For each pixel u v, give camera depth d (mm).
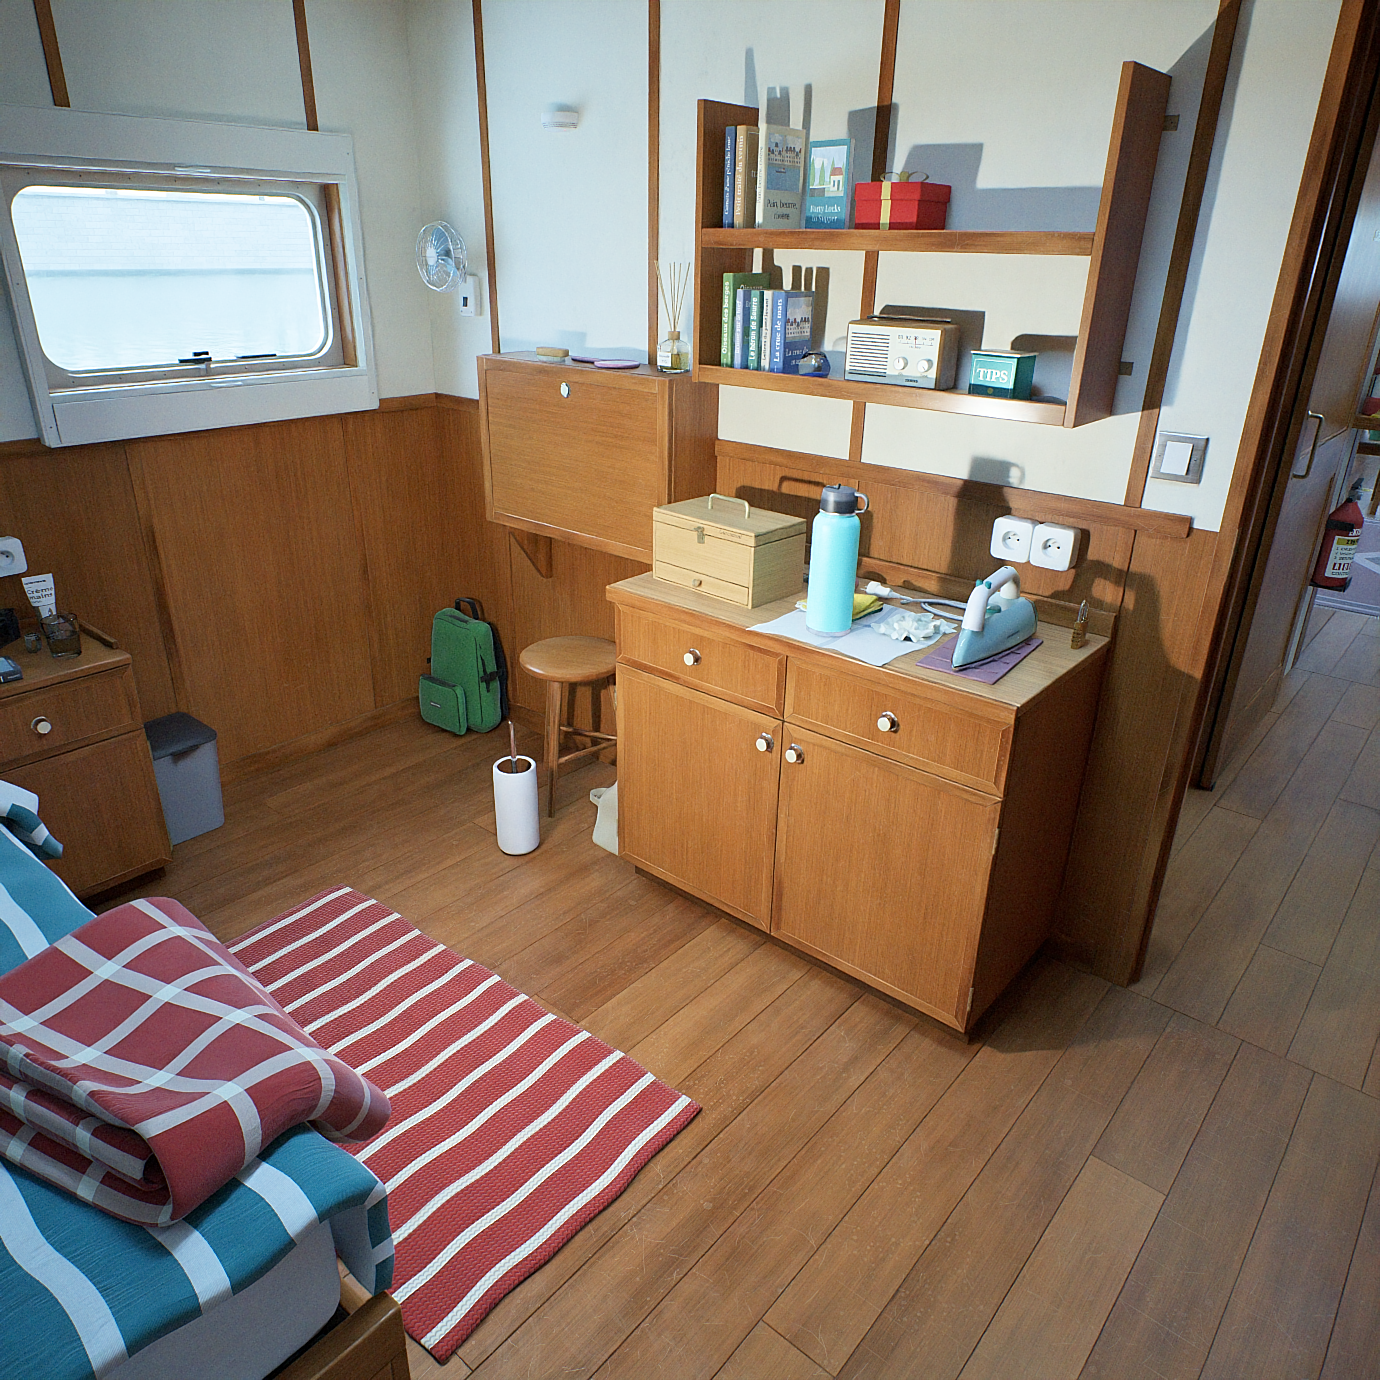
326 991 2207
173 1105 1029
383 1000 2184
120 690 2338
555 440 2662
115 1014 1205
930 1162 1829
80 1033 1178
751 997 2221
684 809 2371
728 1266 1636
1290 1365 1505
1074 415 1784
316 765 3159
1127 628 2026
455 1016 2143
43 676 2212
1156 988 2274
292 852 2712
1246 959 2369
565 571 3076
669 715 2308
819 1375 1481
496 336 2957
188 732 2700
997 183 1934
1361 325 2958
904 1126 1903
